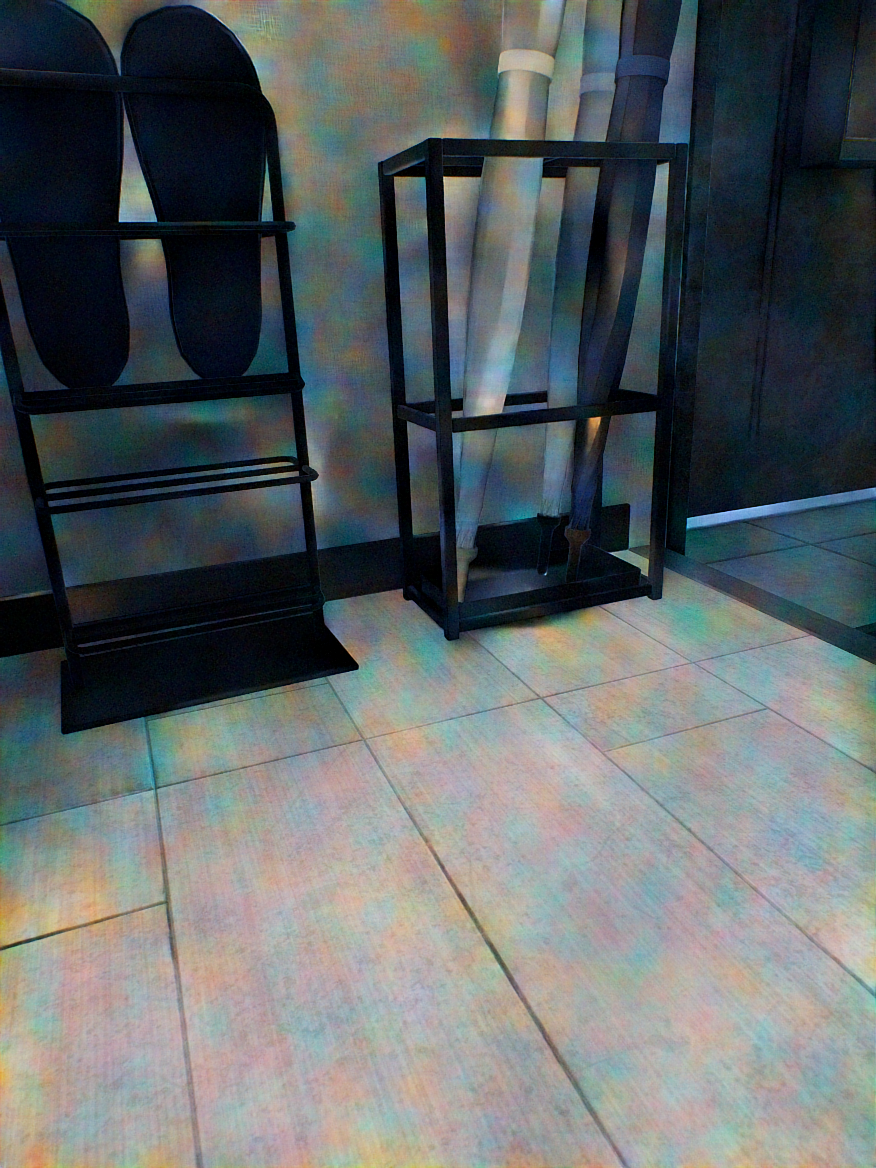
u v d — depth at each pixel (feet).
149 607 2.662
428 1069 1.150
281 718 2.112
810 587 3.205
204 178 2.072
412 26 2.463
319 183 2.497
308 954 1.357
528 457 3.046
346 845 1.618
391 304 2.533
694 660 2.337
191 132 2.023
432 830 1.652
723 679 2.221
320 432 2.727
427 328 2.756
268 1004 1.266
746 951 1.328
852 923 1.377
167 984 1.311
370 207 2.572
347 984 1.296
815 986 1.259
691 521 4.072
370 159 2.530
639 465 3.240
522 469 3.051
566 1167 1.018
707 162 2.926
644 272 2.994
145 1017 1.253
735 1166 1.012
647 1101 1.095
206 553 2.708
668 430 2.590
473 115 2.605
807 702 2.084
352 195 2.542
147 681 2.302
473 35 2.534
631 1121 1.070
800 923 1.381
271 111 2.041
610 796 1.738
